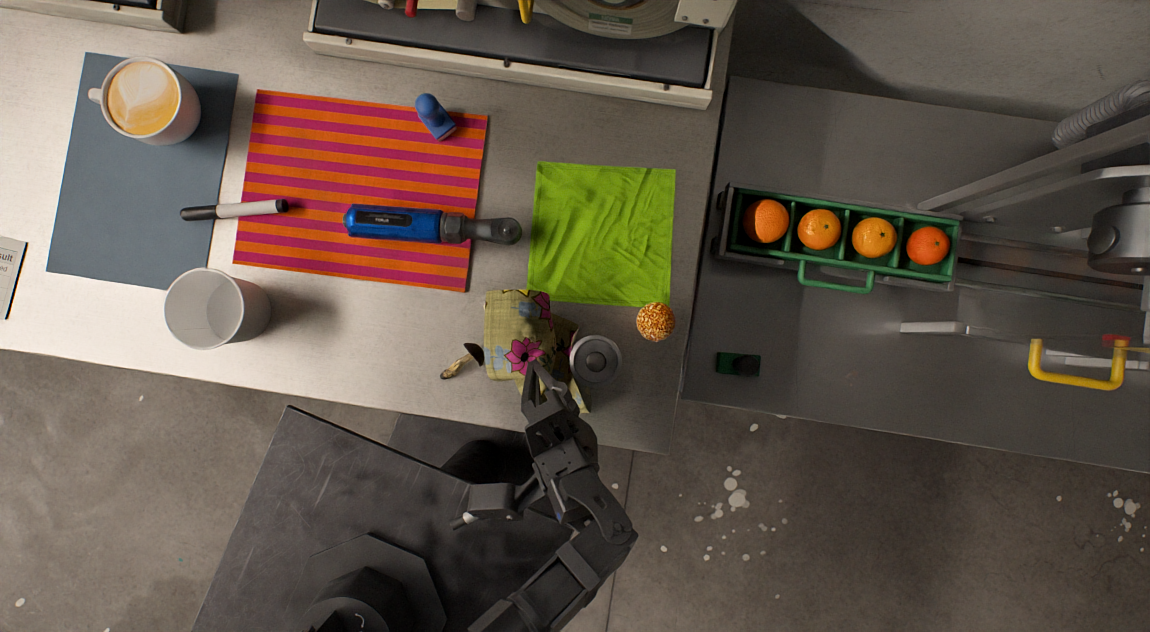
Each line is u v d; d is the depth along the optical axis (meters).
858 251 0.788
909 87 0.919
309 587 0.736
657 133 0.715
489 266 0.713
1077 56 0.771
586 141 0.716
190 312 0.684
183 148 0.724
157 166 0.724
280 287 0.717
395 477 0.747
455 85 0.721
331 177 0.716
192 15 0.730
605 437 0.704
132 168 0.724
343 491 0.748
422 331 0.712
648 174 0.713
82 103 0.728
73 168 0.726
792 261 0.816
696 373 0.844
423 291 0.714
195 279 0.667
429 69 0.719
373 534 0.744
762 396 0.841
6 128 0.730
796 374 0.841
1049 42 0.750
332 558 0.736
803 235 0.779
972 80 0.870
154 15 0.694
